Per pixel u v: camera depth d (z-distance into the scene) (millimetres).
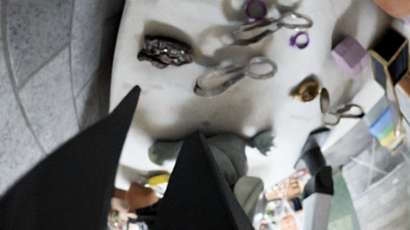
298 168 482
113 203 685
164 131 327
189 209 62
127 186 560
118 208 766
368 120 986
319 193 298
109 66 748
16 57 134
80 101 520
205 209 58
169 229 63
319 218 263
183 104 279
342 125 345
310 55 213
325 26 175
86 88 545
